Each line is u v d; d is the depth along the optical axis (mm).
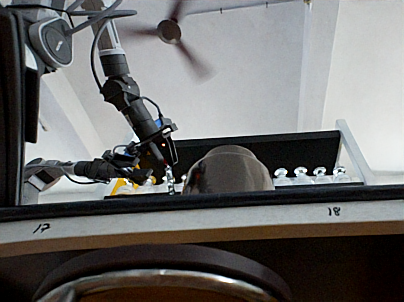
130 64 3302
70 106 3445
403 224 450
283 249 577
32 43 444
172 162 752
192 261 302
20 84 361
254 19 2986
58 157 4256
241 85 3488
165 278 290
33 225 485
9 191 487
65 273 316
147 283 290
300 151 1332
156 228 461
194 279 294
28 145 4098
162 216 477
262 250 579
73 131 3517
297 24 3024
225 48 3184
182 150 1320
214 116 3789
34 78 370
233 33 3077
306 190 473
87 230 468
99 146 3999
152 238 470
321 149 1325
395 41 3162
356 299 743
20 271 610
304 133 1301
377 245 568
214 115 3779
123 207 482
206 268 309
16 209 490
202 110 3725
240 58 3261
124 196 1067
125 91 697
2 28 313
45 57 454
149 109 3710
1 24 311
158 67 3327
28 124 417
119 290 299
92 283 294
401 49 3223
